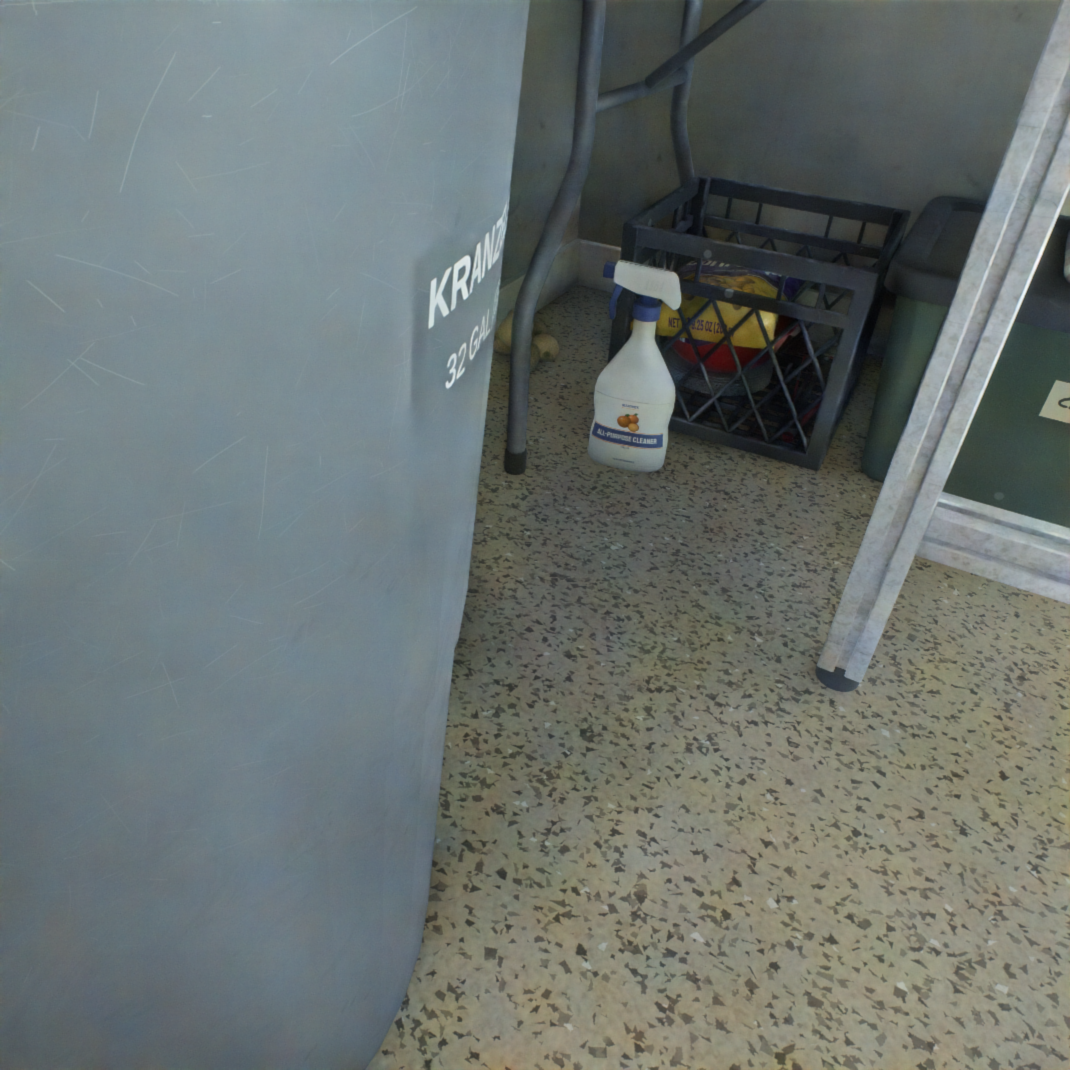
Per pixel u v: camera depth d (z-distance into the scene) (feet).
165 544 0.612
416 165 0.659
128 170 0.464
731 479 3.710
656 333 3.833
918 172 4.356
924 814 2.344
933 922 2.088
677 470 3.745
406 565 0.929
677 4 4.470
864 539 2.383
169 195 0.489
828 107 4.393
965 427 2.092
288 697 0.827
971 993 1.952
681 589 3.076
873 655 2.852
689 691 2.669
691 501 3.550
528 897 2.079
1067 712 2.691
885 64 4.182
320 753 0.927
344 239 0.617
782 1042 1.842
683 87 3.955
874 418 3.622
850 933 2.052
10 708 0.599
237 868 0.907
